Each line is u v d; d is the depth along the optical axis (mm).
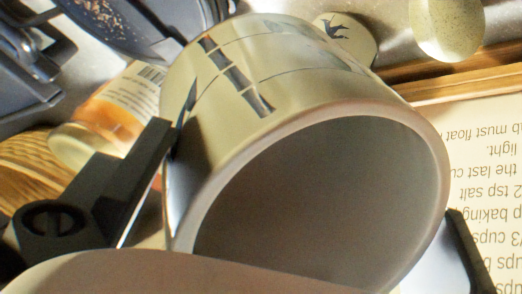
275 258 164
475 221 389
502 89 416
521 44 431
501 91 418
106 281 70
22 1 586
